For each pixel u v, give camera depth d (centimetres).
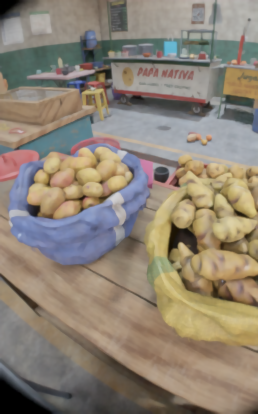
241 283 25.9
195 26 405.0
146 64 344.7
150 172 66.4
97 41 504.8
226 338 22.8
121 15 312.8
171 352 34.5
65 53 437.5
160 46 462.4
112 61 353.8
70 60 456.0
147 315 39.7
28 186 44.6
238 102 329.9
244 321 21.4
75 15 419.6
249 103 322.3
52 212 38.7
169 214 38.2
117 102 435.4
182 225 35.5
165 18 420.4
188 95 343.6
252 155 245.9
